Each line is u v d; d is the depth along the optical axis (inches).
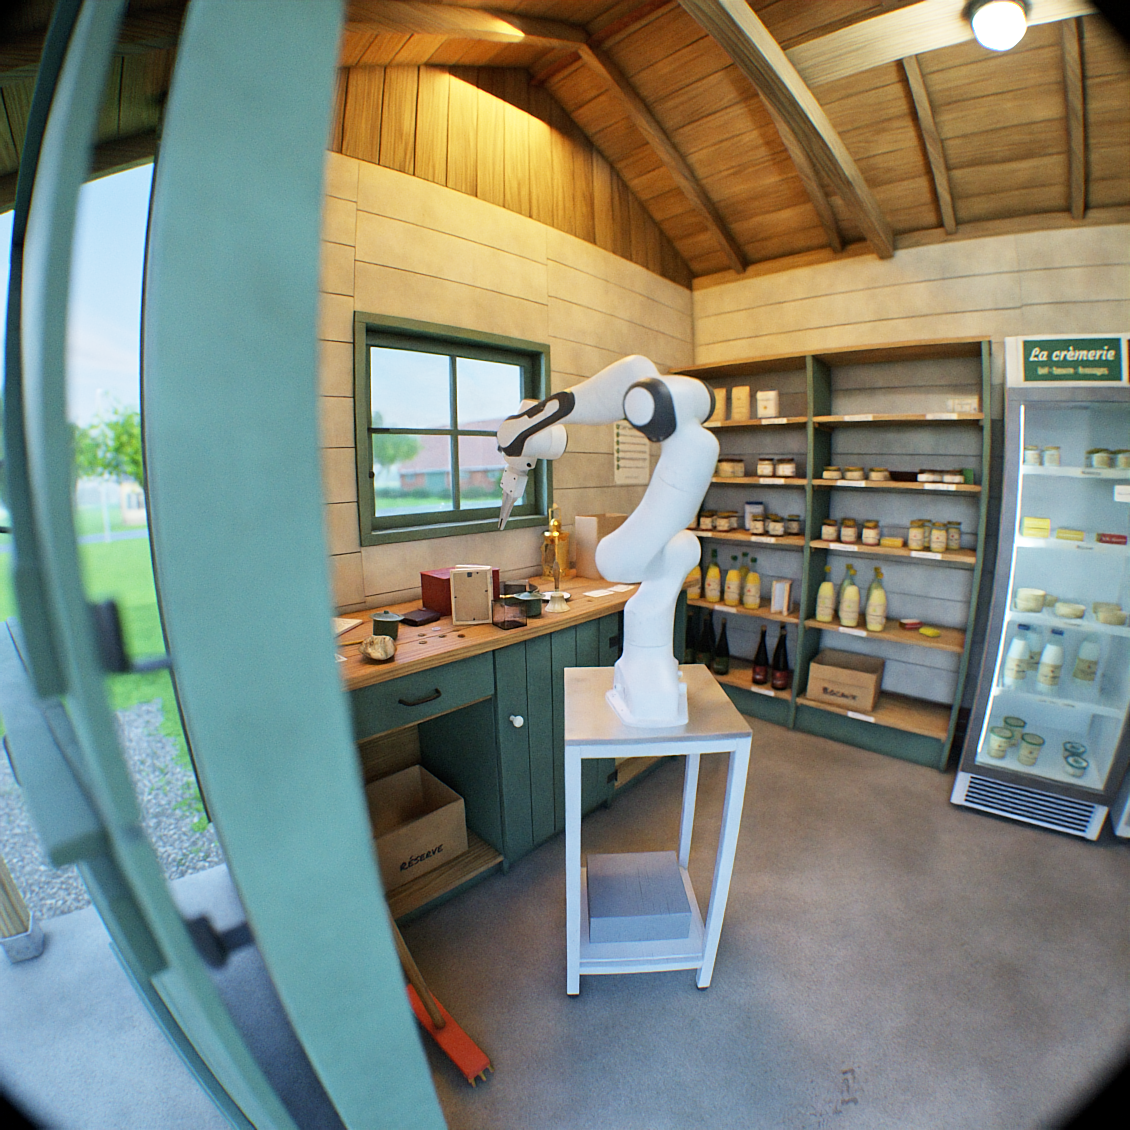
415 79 59.86
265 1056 33.24
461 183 68.48
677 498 37.19
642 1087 32.73
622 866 51.21
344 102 54.36
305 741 12.99
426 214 65.49
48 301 8.42
